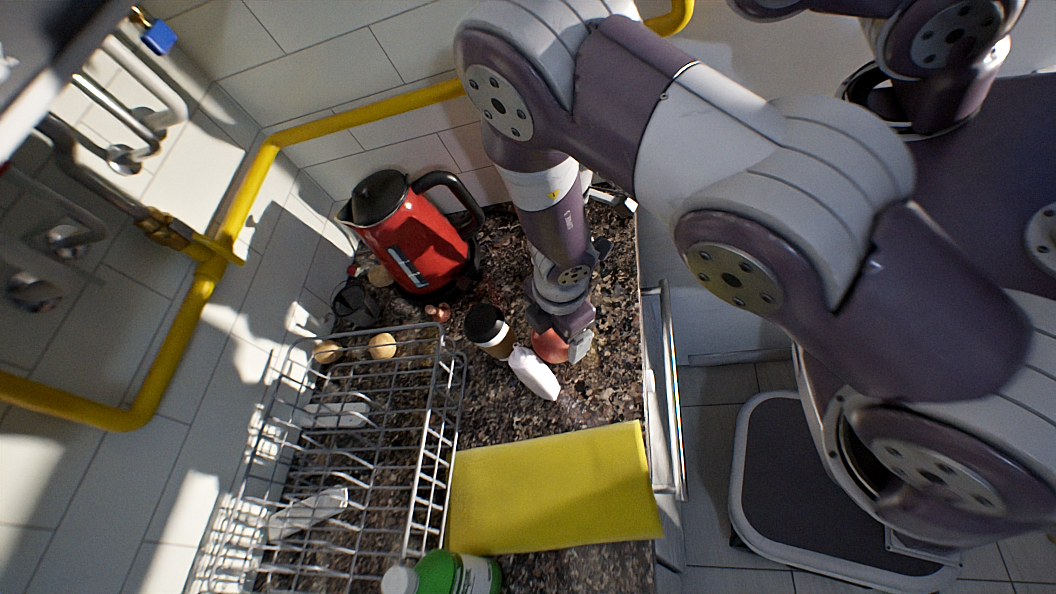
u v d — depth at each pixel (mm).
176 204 731
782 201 219
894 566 1028
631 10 267
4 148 331
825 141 227
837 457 381
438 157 924
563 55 252
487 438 762
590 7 255
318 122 826
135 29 707
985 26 407
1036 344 243
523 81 256
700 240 253
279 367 869
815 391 418
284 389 874
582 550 636
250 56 770
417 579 497
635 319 777
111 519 606
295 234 942
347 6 693
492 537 677
